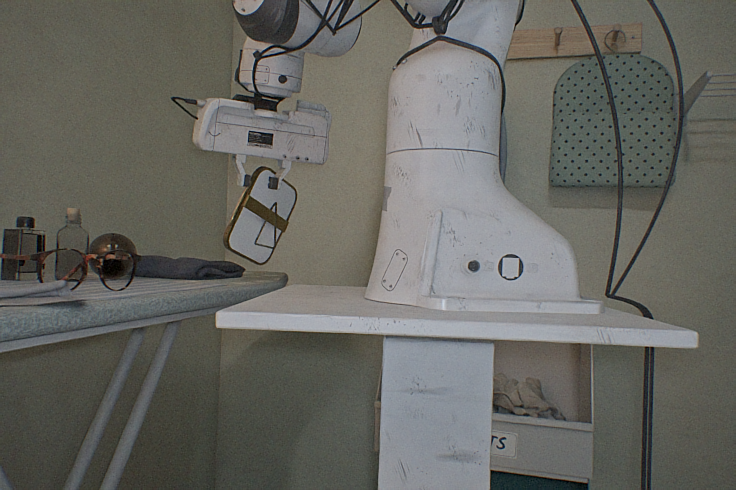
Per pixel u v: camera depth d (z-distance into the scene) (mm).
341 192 1648
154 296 704
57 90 1128
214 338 1695
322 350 1655
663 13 1451
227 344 1728
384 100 1621
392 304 548
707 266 1419
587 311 533
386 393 557
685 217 1432
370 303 549
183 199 1526
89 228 1216
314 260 1665
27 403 1089
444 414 556
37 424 1112
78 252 683
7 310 518
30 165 1075
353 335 1633
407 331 438
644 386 599
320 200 1663
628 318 506
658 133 1361
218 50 1664
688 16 1438
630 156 1380
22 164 1059
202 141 859
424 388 557
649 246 1450
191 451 1606
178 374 1533
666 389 1437
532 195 1520
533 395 1308
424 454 556
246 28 762
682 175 1435
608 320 483
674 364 1433
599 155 1396
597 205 1481
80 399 1211
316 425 1656
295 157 932
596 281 1479
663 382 1439
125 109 1307
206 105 855
